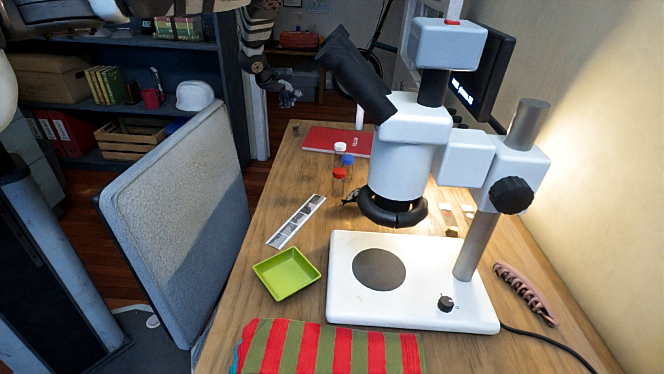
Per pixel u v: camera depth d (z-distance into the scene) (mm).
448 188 806
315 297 524
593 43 550
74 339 797
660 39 434
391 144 369
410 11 1639
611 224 491
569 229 577
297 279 545
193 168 666
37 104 1839
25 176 594
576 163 571
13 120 1384
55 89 1805
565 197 592
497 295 545
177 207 611
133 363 895
